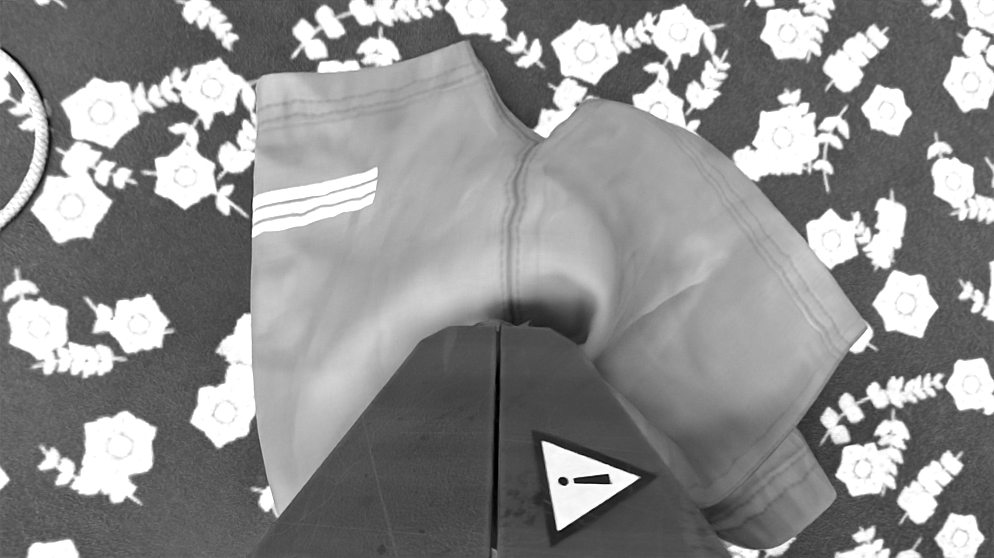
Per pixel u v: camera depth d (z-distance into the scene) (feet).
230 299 0.609
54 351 0.588
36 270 0.589
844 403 0.679
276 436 0.535
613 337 0.596
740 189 0.662
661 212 0.581
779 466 0.623
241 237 0.612
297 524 0.237
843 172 0.688
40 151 0.583
